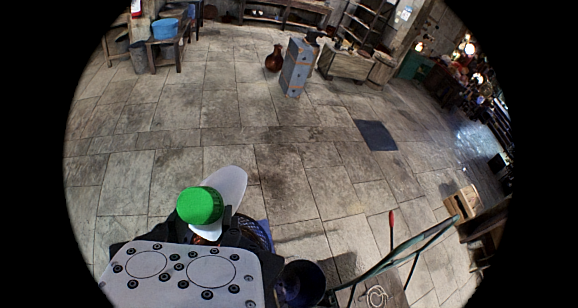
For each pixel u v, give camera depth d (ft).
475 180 8.996
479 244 5.365
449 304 4.347
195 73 7.806
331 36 15.307
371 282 3.516
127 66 7.200
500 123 17.418
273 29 13.422
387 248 5.227
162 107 6.223
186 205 0.445
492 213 5.780
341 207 5.697
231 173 0.751
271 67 8.756
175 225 0.486
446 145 10.018
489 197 8.576
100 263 3.029
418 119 10.691
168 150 5.330
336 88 9.803
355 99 9.657
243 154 5.935
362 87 10.798
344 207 5.722
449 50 13.296
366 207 5.913
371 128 8.505
